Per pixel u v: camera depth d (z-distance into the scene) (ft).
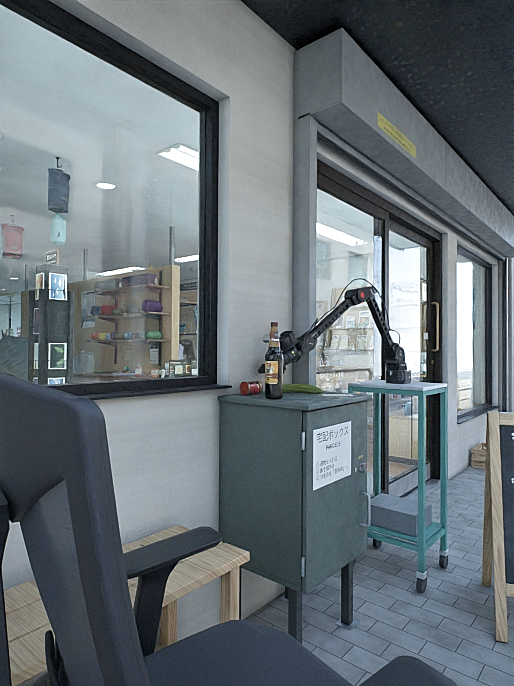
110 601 1.247
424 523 6.761
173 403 5.158
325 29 6.606
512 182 12.568
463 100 8.460
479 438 15.132
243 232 6.095
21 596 3.587
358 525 5.754
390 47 6.990
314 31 6.648
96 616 1.291
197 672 2.667
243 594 6.053
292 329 6.939
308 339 6.194
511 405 17.716
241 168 6.071
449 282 12.797
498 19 6.386
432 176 9.296
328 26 6.544
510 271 17.796
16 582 3.846
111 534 1.235
